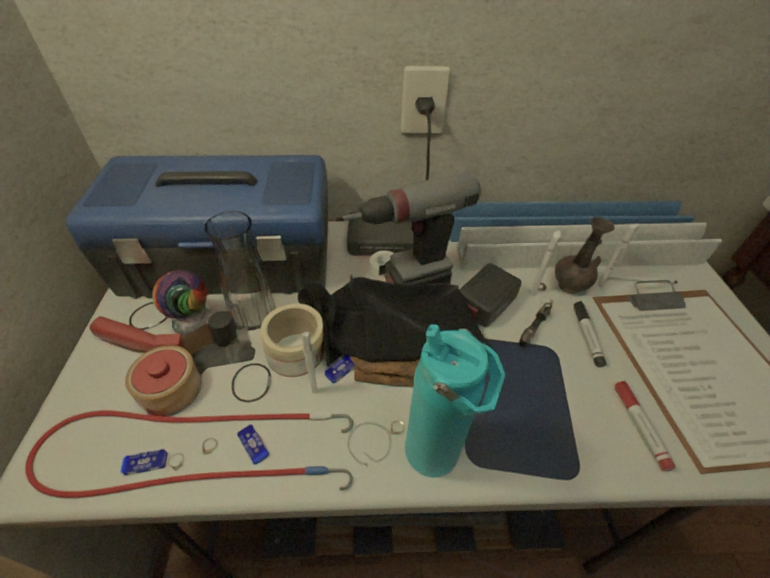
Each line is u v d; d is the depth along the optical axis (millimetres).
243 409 645
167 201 704
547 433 627
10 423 656
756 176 956
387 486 572
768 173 951
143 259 717
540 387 679
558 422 639
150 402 601
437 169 912
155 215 678
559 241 882
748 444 621
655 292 832
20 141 681
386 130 846
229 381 677
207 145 855
